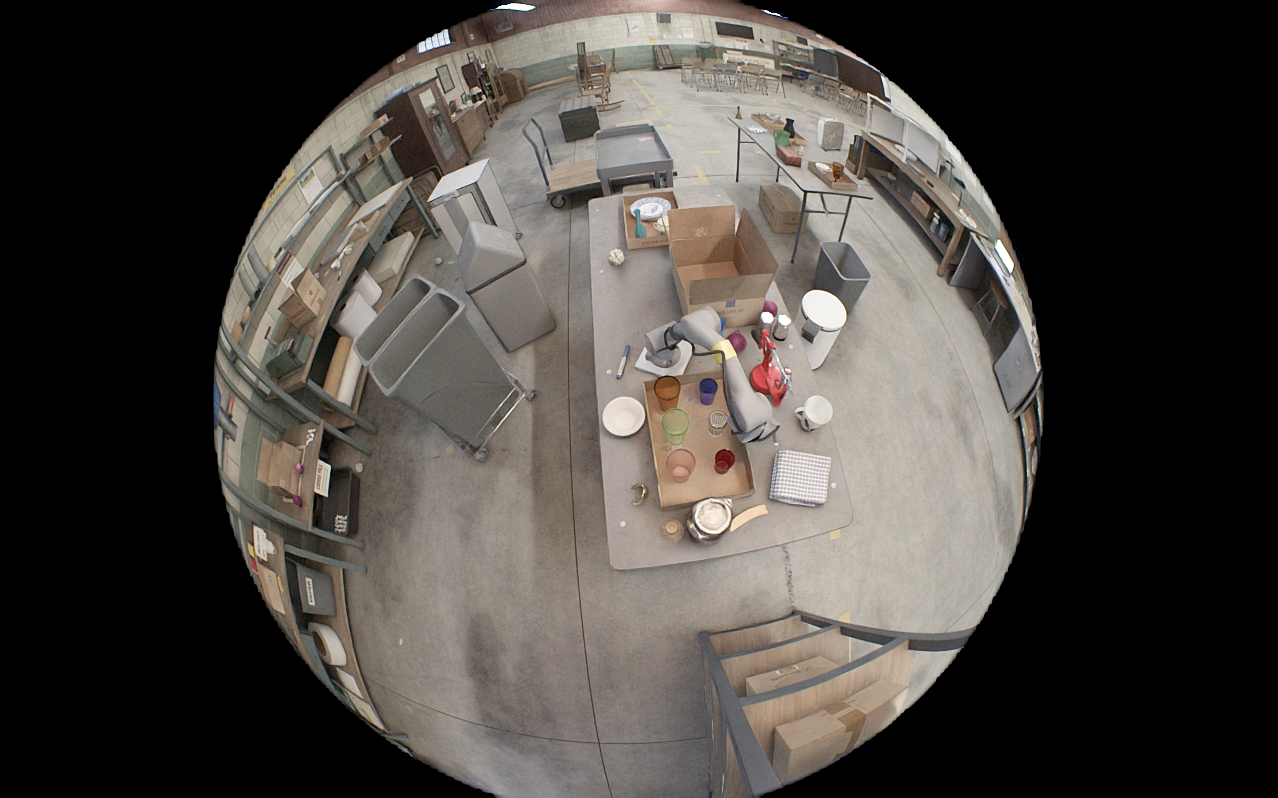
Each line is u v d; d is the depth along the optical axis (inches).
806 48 190.95
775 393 42.48
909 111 59.82
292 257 66.28
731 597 58.28
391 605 63.05
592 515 69.34
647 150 76.32
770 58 199.56
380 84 70.43
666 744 44.07
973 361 69.22
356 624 59.89
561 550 66.79
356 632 58.62
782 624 49.63
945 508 55.20
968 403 64.46
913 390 69.86
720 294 42.77
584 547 66.57
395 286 104.64
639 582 62.17
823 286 80.99
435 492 75.72
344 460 83.89
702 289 41.45
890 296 83.45
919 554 52.64
